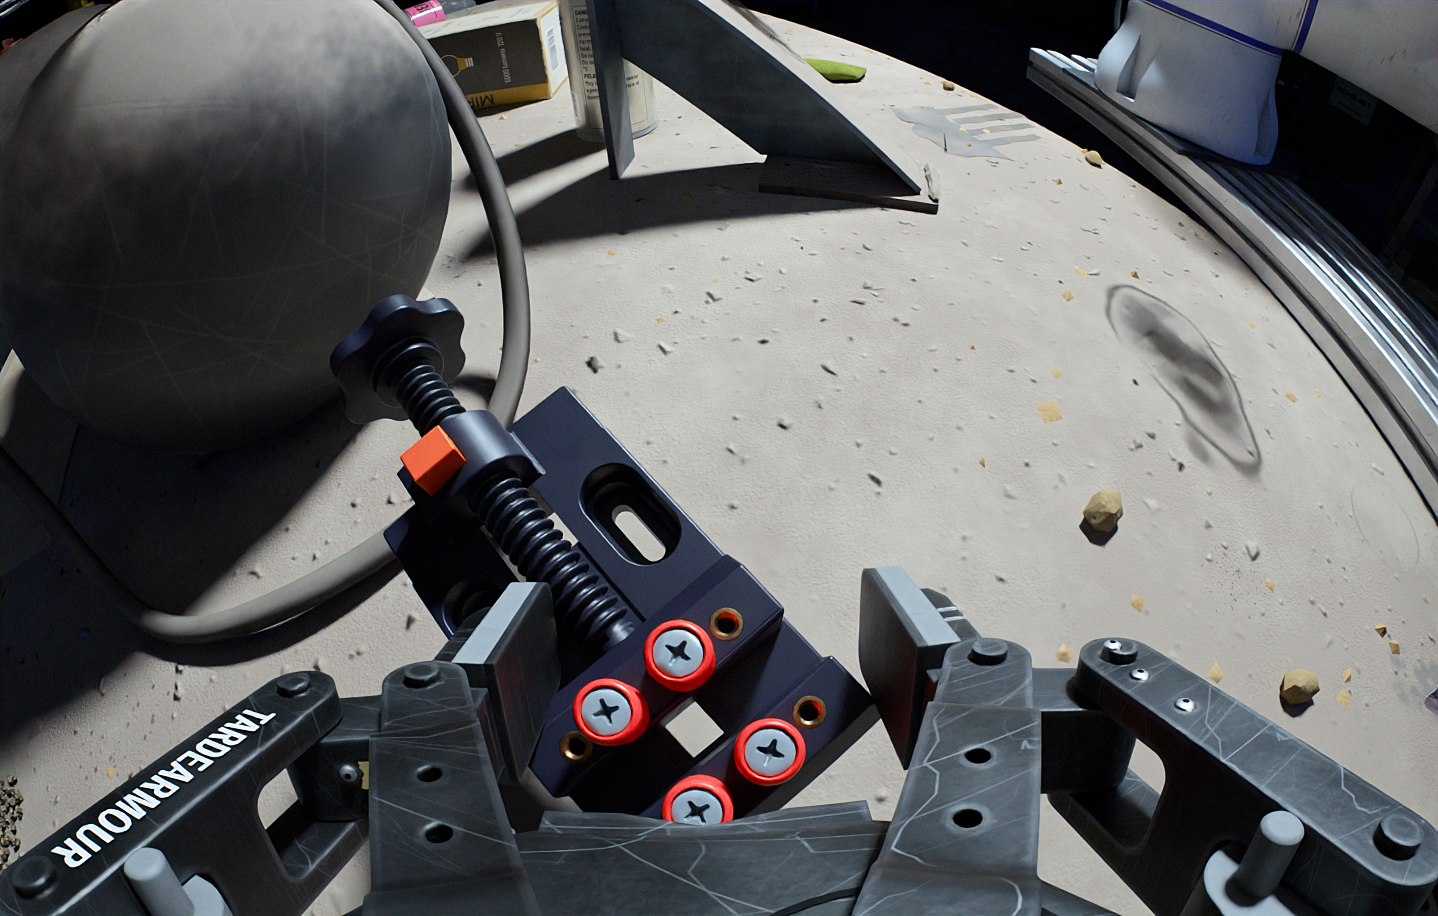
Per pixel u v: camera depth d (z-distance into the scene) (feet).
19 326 0.468
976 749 0.171
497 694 0.291
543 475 0.483
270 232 0.625
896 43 11.474
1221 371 0.923
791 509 0.812
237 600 0.761
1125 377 0.925
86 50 0.376
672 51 1.228
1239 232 1.160
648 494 0.499
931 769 0.165
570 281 1.146
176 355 0.618
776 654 0.424
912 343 0.991
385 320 0.455
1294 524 0.711
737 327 1.033
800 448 0.872
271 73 0.531
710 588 0.394
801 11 13.272
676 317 1.058
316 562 0.799
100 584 0.691
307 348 0.772
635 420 0.921
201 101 0.484
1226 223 1.192
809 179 1.307
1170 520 0.748
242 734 0.203
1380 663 0.537
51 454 1.000
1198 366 0.933
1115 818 0.210
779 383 0.949
